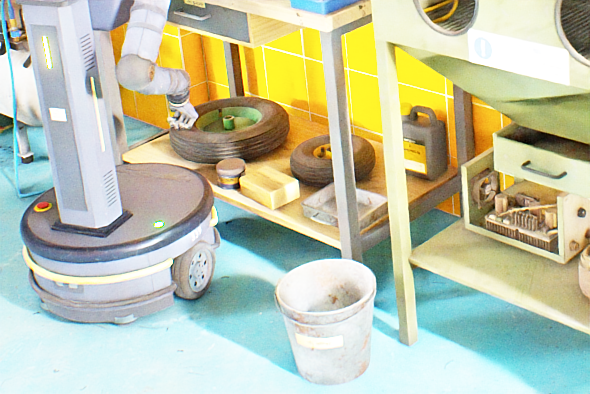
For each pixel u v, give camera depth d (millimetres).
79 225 3109
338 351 2791
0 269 3469
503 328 3015
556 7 2338
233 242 3532
